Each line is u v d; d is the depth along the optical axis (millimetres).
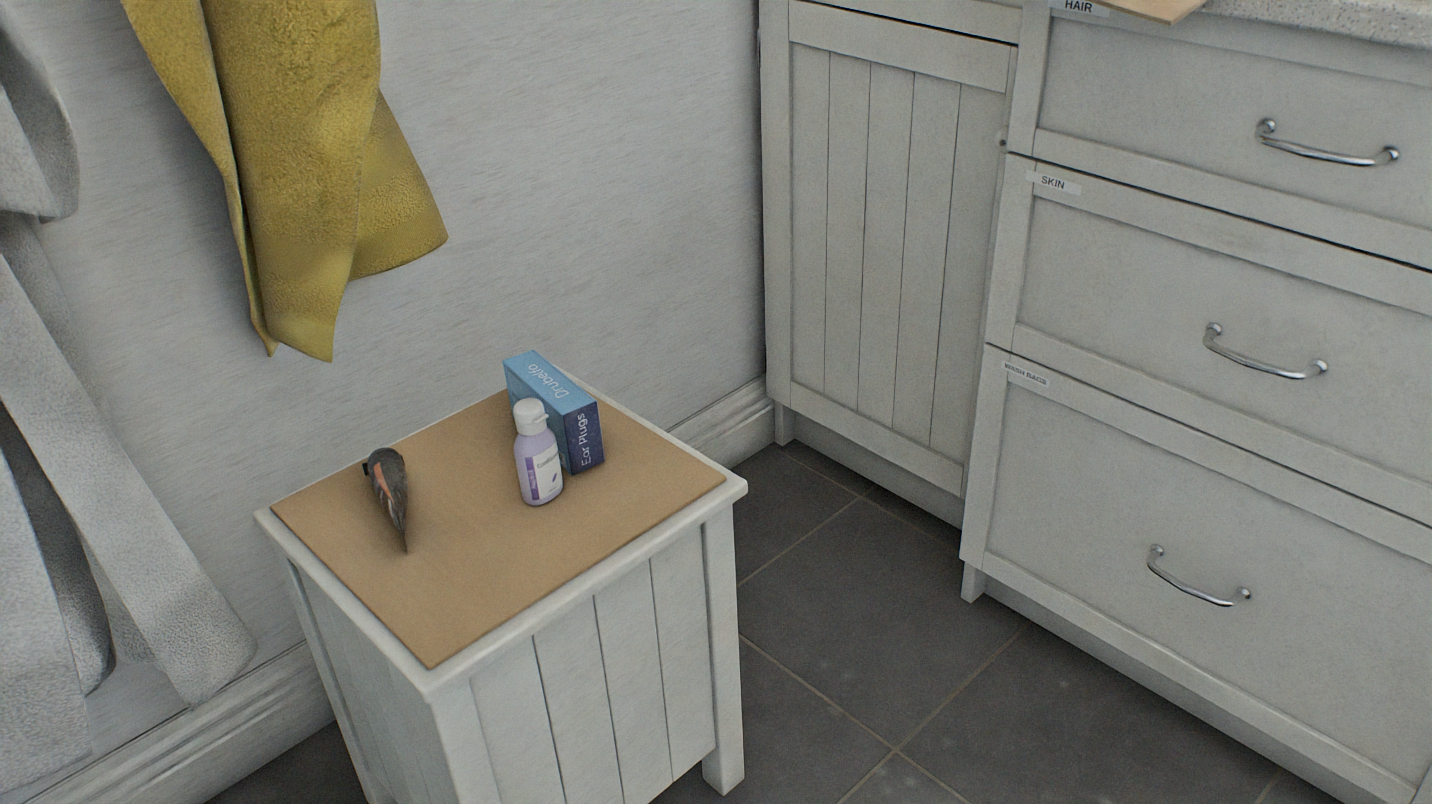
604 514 952
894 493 1666
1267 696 1155
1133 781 1228
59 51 874
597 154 1308
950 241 1316
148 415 1044
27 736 906
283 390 1136
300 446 1177
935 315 1386
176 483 1092
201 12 833
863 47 1278
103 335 985
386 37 1063
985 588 1477
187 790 1231
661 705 1075
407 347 1224
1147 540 1183
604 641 967
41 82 781
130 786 1176
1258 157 921
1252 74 895
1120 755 1258
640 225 1405
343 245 967
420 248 1095
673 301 1507
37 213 768
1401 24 774
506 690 898
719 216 1504
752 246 1580
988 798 1218
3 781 909
